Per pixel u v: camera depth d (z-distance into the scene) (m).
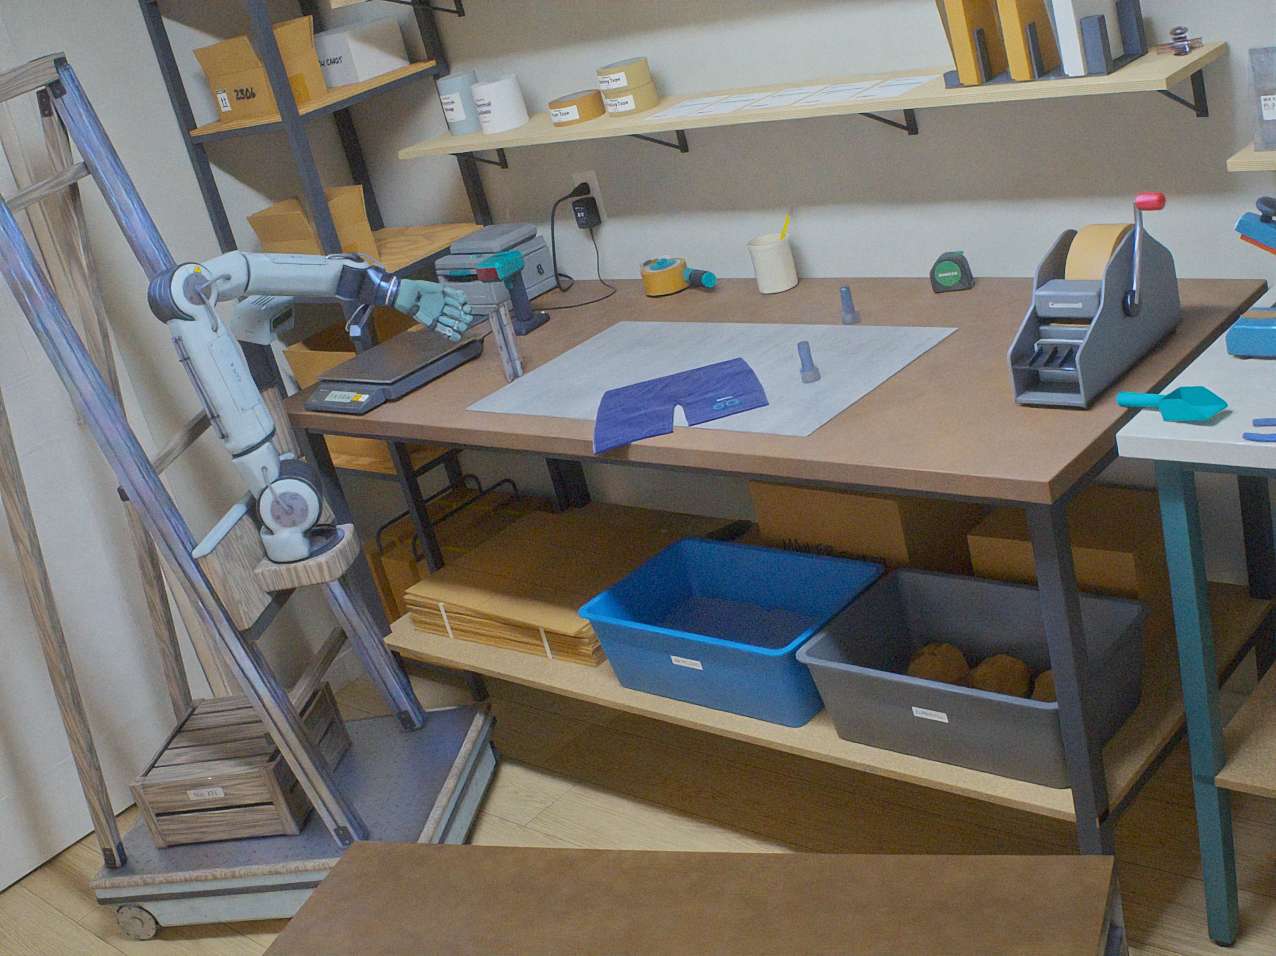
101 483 3.605
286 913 3.054
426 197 3.848
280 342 3.848
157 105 3.545
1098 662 2.310
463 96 3.387
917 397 2.373
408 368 3.075
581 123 3.129
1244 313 2.347
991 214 2.786
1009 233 2.779
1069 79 2.341
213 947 3.107
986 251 2.829
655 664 2.857
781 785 3.147
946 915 1.982
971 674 2.571
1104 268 2.172
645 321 3.125
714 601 3.008
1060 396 2.192
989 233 2.807
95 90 3.429
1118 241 2.235
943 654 2.626
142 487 2.750
